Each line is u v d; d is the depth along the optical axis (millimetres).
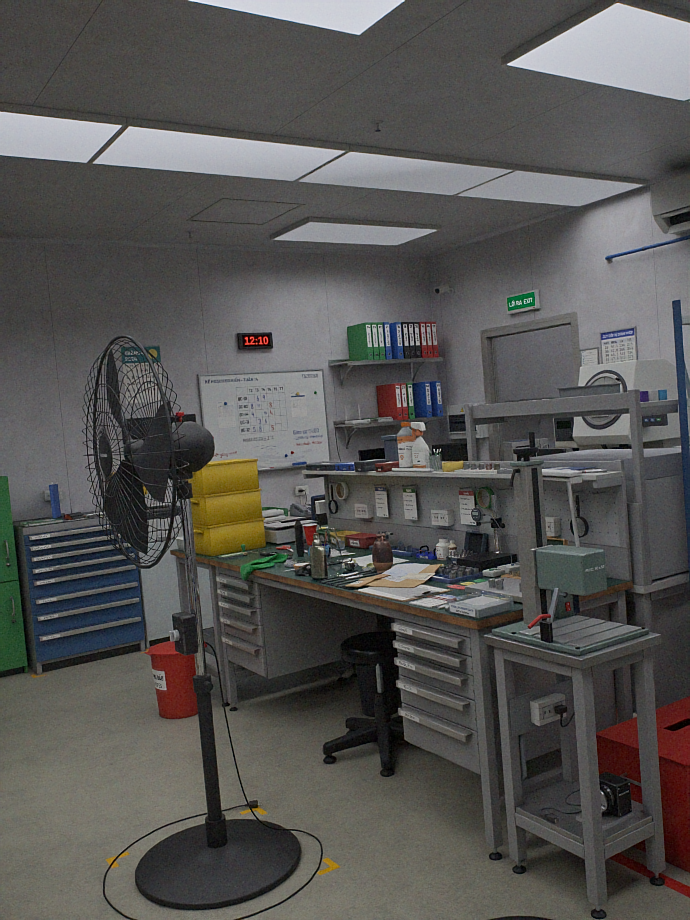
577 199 6081
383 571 3677
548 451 3953
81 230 5917
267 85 3650
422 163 4875
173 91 3630
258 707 4516
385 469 4105
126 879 2880
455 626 2850
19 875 2966
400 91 3844
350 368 7268
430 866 2802
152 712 4578
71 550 5605
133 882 2857
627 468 3186
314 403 7240
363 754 3774
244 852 2895
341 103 3931
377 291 7600
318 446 7261
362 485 4544
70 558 5600
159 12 2937
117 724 4434
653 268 5899
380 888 2697
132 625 5824
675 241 5661
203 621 6167
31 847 3164
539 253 6758
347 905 2618
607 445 6116
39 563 5495
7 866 3037
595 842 2428
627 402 3127
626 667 3143
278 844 2963
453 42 3375
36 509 6035
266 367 7008
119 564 5775
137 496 2809
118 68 3357
